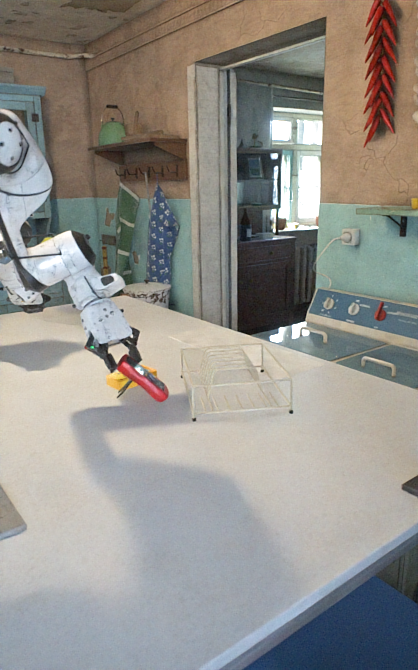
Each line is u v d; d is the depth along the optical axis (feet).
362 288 6.863
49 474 3.246
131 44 10.385
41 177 3.274
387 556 2.678
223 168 9.572
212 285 10.028
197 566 2.435
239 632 2.072
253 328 16.214
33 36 11.253
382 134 6.249
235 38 7.996
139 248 11.599
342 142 6.736
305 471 3.211
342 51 6.503
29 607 2.221
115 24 10.554
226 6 7.973
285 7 7.111
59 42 11.760
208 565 2.440
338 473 3.180
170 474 3.213
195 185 9.410
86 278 4.110
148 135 9.138
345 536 2.616
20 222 3.468
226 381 4.698
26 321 6.977
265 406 4.155
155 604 2.221
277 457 3.382
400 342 6.060
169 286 10.013
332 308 6.919
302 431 3.725
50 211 11.456
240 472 3.217
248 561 2.460
